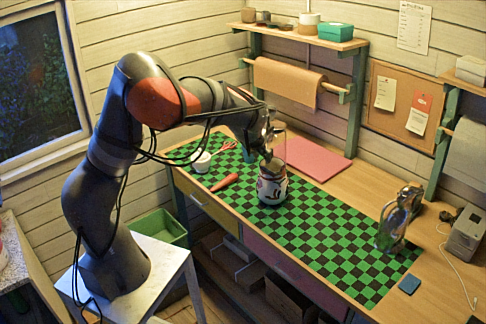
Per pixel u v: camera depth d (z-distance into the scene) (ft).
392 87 4.671
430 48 3.968
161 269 3.989
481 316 2.955
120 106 2.687
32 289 5.265
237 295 6.433
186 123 2.763
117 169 2.902
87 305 3.527
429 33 3.873
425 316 3.124
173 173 6.316
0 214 4.956
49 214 5.635
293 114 6.705
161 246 4.312
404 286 3.469
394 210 3.779
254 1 6.239
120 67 2.545
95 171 3.081
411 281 3.511
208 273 7.113
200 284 7.331
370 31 4.627
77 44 4.819
